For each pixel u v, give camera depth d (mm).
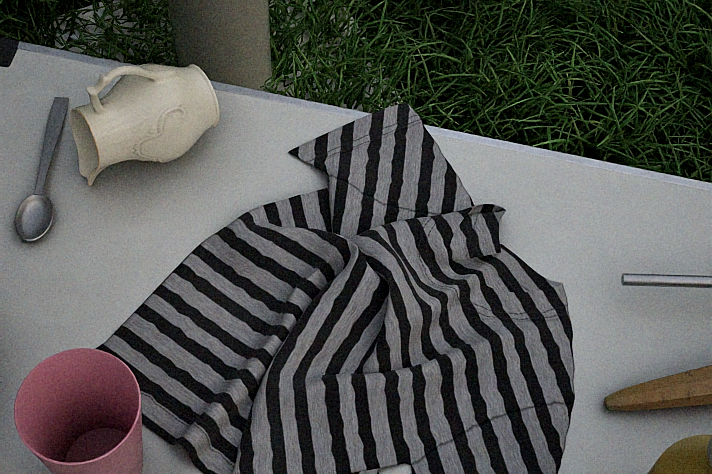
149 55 1709
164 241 940
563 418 877
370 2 1799
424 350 898
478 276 922
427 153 984
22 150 977
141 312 908
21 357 890
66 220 947
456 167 981
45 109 997
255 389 875
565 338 908
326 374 882
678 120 1687
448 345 901
